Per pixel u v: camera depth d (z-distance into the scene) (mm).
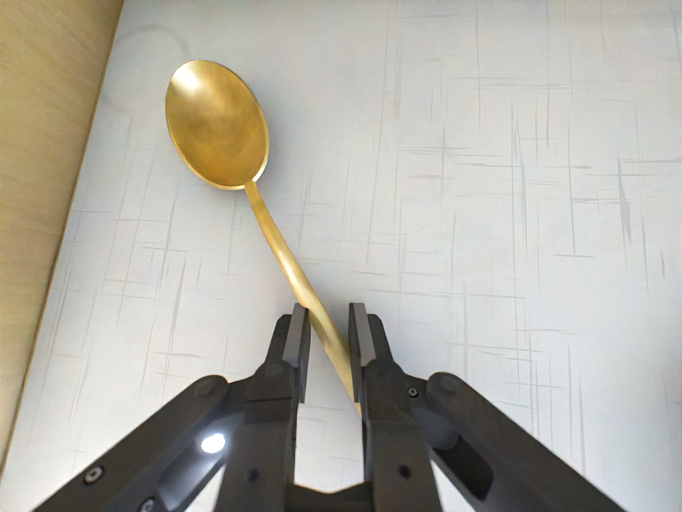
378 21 165
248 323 141
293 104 161
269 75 166
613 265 128
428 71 156
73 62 164
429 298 134
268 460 54
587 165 137
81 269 157
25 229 146
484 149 144
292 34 170
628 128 139
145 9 186
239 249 149
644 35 146
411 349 131
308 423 130
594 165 137
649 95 140
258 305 143
